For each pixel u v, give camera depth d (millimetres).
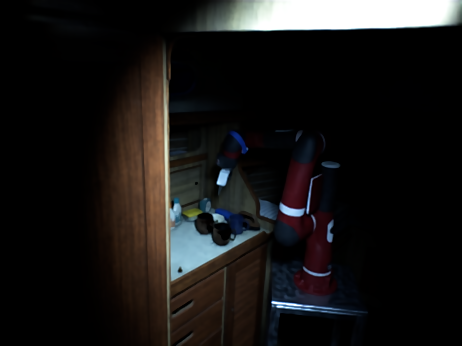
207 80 1725
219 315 1728
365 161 3113
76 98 654
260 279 1963
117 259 812
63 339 752
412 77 2069
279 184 2695
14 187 608
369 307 2672
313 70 2034
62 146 655
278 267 1818
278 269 1800
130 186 792
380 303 2626
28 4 614
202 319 1626
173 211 1890
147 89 762
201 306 1596
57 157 652
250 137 1667
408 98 2106
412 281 2420
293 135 1541
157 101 790
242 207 2046
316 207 1542
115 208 775
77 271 740
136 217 826
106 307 820
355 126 2946
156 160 827
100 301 803
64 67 625
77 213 709
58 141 647
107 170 738
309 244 1628
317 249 1601
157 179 843
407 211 2716
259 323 2081
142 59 736
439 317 2367
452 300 1918
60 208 679
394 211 2713
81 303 766
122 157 759
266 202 2301
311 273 1627
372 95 2239
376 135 3048
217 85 1768
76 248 726
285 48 1882
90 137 692
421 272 2367
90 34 642
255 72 1859
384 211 2704
